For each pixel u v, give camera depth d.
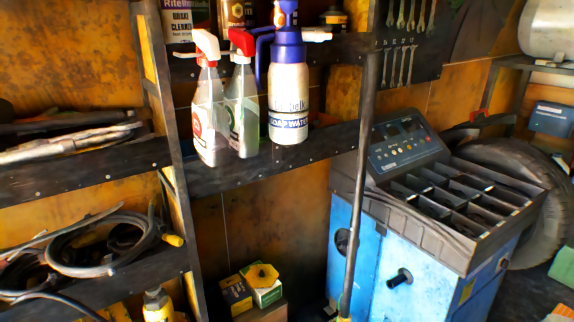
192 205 1.089
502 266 1.231
